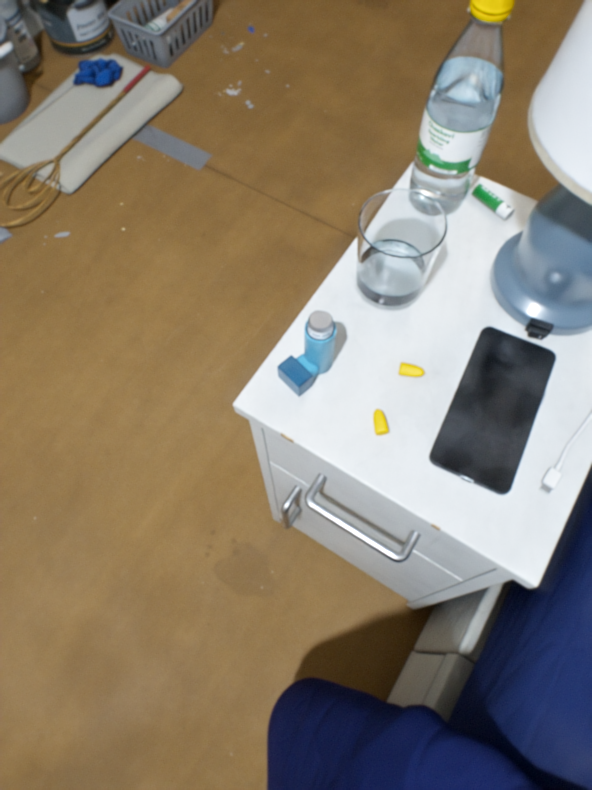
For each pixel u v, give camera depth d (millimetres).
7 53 1343
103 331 1185
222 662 916
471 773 379
